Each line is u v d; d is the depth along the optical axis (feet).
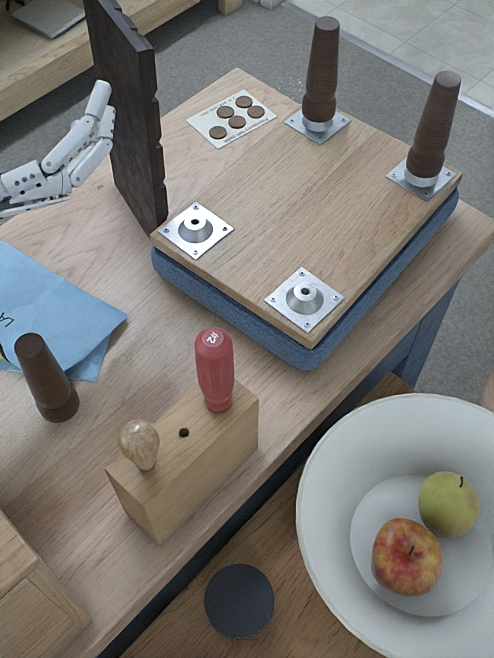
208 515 2.182
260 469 2.265
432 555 2.161
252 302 2.348
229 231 2.509
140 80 2.072
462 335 5.737
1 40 6.835
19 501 2.207
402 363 3.249
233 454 2.132
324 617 2.265
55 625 1.798
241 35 7.955
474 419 2.378
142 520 2.006
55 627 1.807
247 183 2.648
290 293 2.327
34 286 2.618
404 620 2.183
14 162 6.839
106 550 2.123
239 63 7.678
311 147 2.755
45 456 2.290
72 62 6.856
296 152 2.740
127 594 2.053
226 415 1.965
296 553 2.377
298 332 2.282
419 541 2.190
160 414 2.373
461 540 2.378
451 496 2.196
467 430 2.398
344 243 2.487
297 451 2.616
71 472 2.260
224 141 3.103
